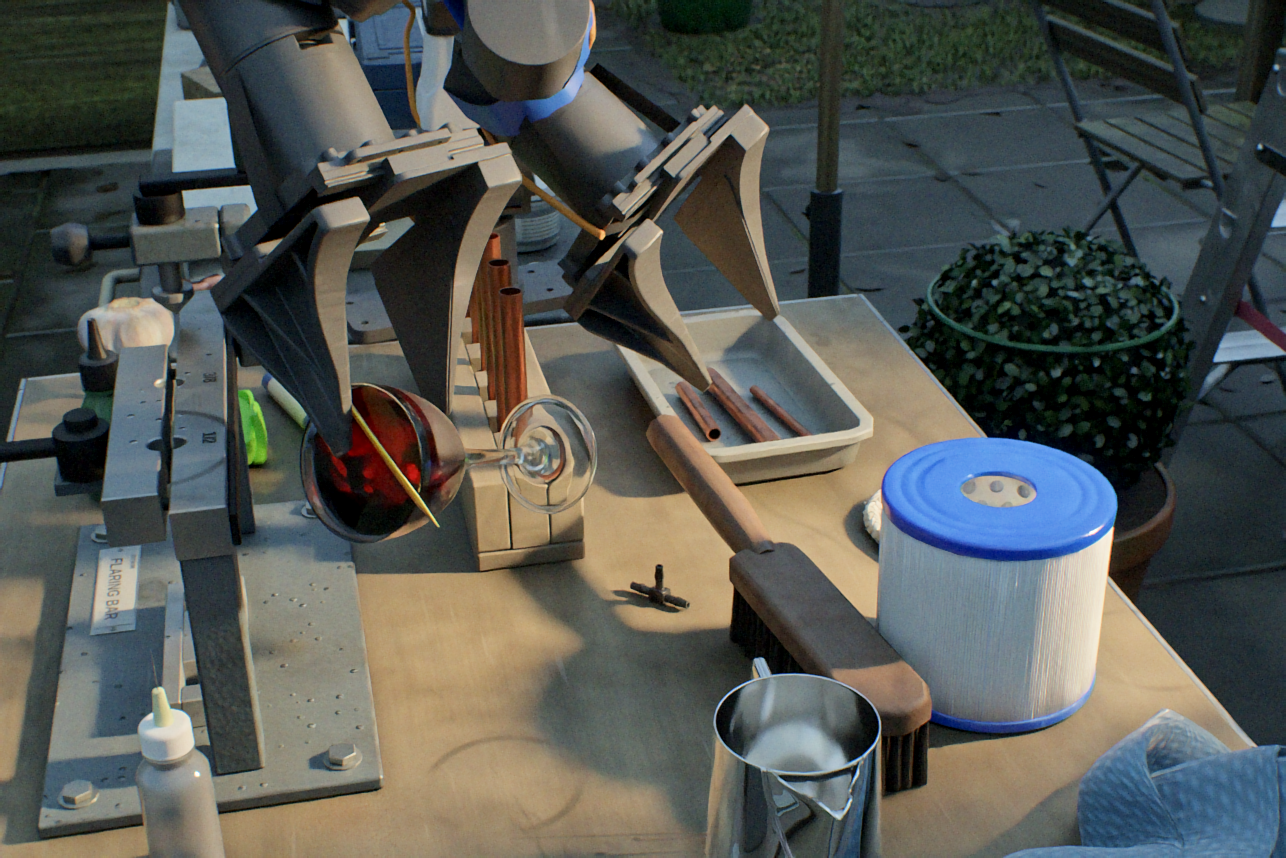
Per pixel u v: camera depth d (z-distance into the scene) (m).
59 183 4.233
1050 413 1.974
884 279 3.588
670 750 0.804
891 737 0.759
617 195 0.842
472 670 0.864
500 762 0.798
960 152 4.321
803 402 1.115
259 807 0.773
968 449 0.843
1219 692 2.287
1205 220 3.872
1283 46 5.157
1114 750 0.726
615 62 5.125
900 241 3.782
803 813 0.631
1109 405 1.990
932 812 0.761
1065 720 0.819
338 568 0.938
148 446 0.770
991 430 2.012
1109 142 2.880
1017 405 2.010
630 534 0.980
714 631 0.891
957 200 4.008
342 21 2.536
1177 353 2.032
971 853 0.737
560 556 0.952
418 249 0.747
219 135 1.631
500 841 0.750
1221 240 2.400
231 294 0.713
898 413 1.110
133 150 4.443
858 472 1.040
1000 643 0.785
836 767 0.707
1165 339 2.020
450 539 0.979
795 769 0.715
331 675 0.849
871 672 0.768
